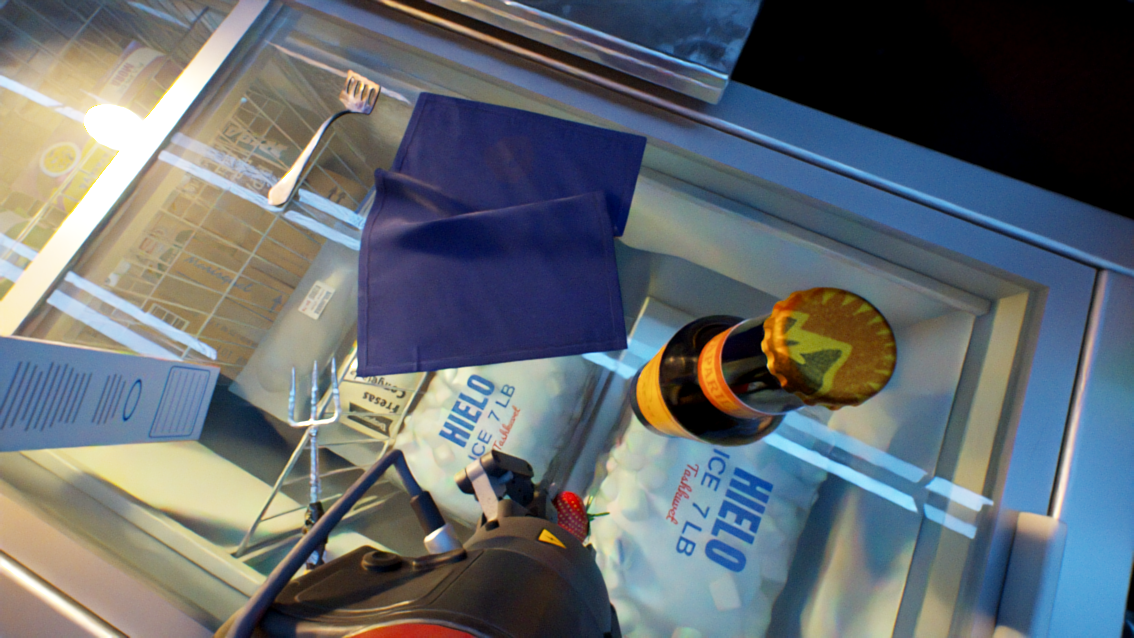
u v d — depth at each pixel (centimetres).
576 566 15.6
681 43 34.3
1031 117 48.2
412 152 38.8
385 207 37.5
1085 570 28.1
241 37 42.6
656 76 34.6
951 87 49.0
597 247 35.5
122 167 39.4
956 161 35.6
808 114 37.2
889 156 35.9
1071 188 53.5
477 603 10.0
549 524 18.0
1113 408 30.4
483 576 11.6
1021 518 29.3
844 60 51.6
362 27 42.5
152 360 29.2
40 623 29.8
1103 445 29.9
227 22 43.1
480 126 39.2
